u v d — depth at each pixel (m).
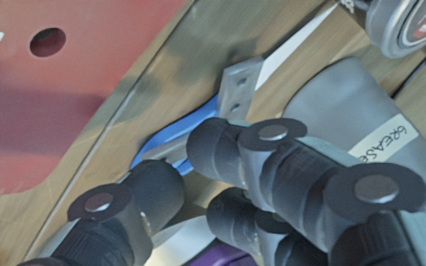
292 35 0.193
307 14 0.184
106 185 0.137
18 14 0.087
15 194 0.162
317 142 0.107
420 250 0.063
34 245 0.217
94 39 0.110
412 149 0.226
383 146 0.228
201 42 0.156
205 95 0.193
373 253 0.066
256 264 0.488
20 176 0.141
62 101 0.123
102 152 0.180
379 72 0.333
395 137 0.229
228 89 0.175
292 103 0.259
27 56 0.099
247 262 0.471
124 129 0.175
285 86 0.240
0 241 0.187
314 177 0.093
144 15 0.114
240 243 0.138
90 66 0.118
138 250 0.128
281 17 0.174
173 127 0.194
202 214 0.243
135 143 0.191
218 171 0.126
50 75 0.110
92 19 0.103
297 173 0.097
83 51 0.111
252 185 0.118
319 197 0.089
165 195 0.139
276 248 0.123
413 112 0.470
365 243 0.069
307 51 0.217
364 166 0.090
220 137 0.125
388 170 0.087
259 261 0.611
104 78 0.126
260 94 0.228
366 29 0.166
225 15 0.150
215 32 0.156
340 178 0.088
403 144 0.226
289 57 0.211
